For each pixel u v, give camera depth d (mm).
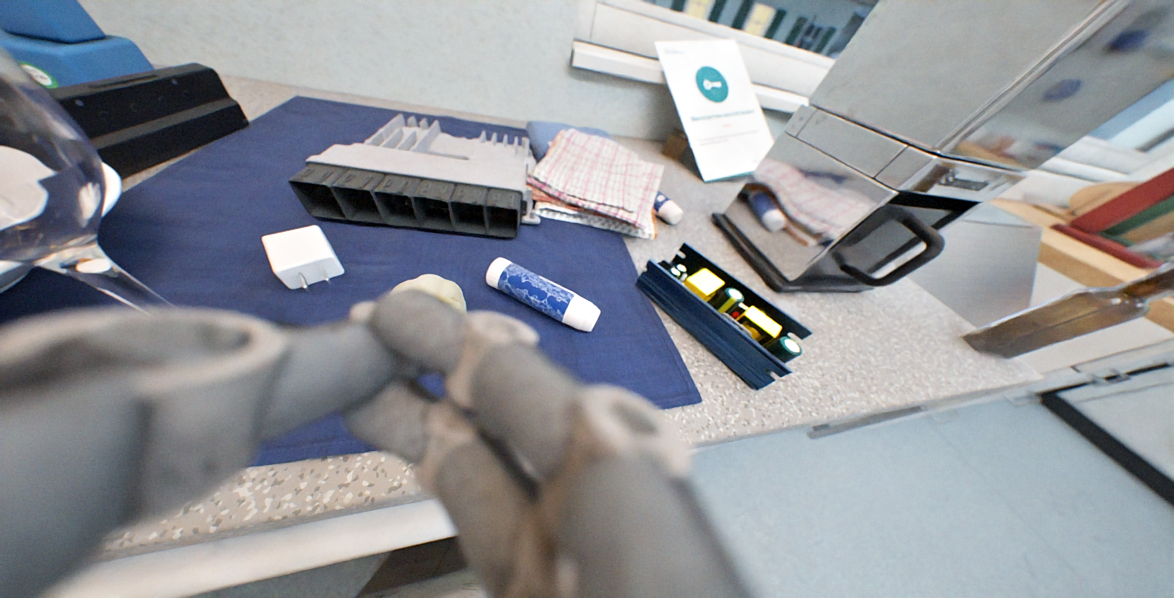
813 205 270
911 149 205
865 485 1064
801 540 900
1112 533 1124
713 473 988
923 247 439
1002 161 208
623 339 216
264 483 124
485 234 272
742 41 604
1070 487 1235
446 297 173
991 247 490
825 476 1058
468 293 218
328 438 136
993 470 1219
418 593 180
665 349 218
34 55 248
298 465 131
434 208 259
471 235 267
